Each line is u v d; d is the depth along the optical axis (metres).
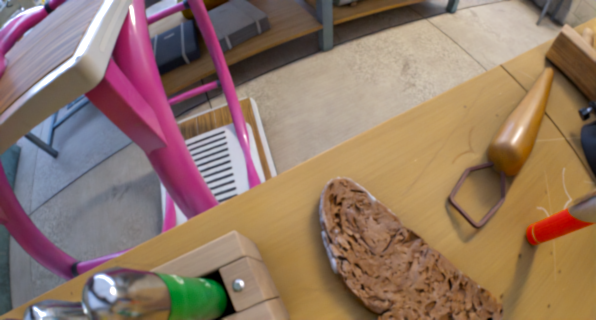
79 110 1.494
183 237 0.206
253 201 0.216
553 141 0.210
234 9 1.352
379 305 0.156
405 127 0.235
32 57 0.143
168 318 0.080
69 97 0.130
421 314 0.150
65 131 1.528
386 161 0.221
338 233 0.186
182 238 0.206
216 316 0.128
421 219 0.195
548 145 0.209
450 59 1.436
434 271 0.164
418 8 1.727
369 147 0.229
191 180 0.269
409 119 0.238
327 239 0.183
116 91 0.163
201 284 0.118
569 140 0.208
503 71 0.261
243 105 1.134
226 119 1.108
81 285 0.188
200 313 0.106
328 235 0.184
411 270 0.166
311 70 1.461
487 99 0.243
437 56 1.453
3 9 0.661
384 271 0.169
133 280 0.069
